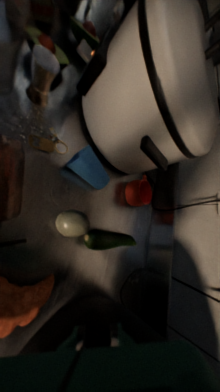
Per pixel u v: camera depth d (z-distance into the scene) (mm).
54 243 262
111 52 232
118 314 239
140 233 470
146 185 443
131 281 413
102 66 245
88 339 186
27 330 219
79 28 304
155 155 259
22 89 247
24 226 229
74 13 341
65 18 329
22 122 242
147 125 235
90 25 317
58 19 315
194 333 330
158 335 218
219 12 219
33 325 226
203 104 212
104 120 279
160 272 420
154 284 419
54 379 93
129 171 397
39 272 239
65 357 109
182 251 423
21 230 226
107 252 355
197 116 211
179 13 171
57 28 311
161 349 116
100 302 270
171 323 372
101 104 268
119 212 403
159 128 229
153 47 174
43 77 210
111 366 101
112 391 86
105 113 270
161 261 431
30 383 90
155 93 195
